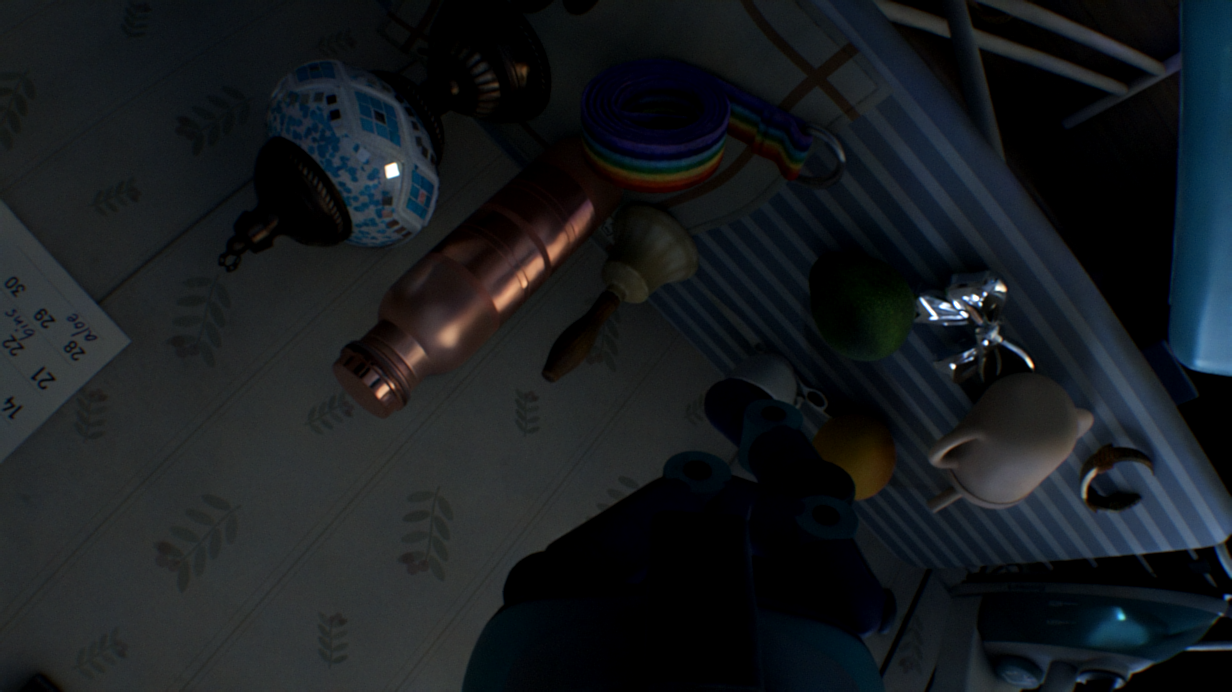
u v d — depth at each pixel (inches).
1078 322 17.86
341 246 26.57
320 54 27.91
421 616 24.69
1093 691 22.75
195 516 22.19
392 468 25.52
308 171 18.03
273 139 18.44
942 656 27.89
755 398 8.13
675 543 4.16
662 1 18.46
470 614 25.47
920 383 22.79
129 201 23.38
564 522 27.92
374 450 25.39
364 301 26.49
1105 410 19.14
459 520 26.14
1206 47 9.09
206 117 25.27
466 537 26.10
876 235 19.89
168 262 23.59
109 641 20.06
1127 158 45.35
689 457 6.57
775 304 24.18
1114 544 22.37
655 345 31.70
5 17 22.41
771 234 22.14
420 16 23.92
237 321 24.25
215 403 23.31
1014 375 18.85
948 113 16.31
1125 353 17.66
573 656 4.21
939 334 20.98
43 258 21.32
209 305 23.93
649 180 18.20
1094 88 43.66
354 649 23.42
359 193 18.52
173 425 22.52
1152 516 20.57
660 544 4.15
